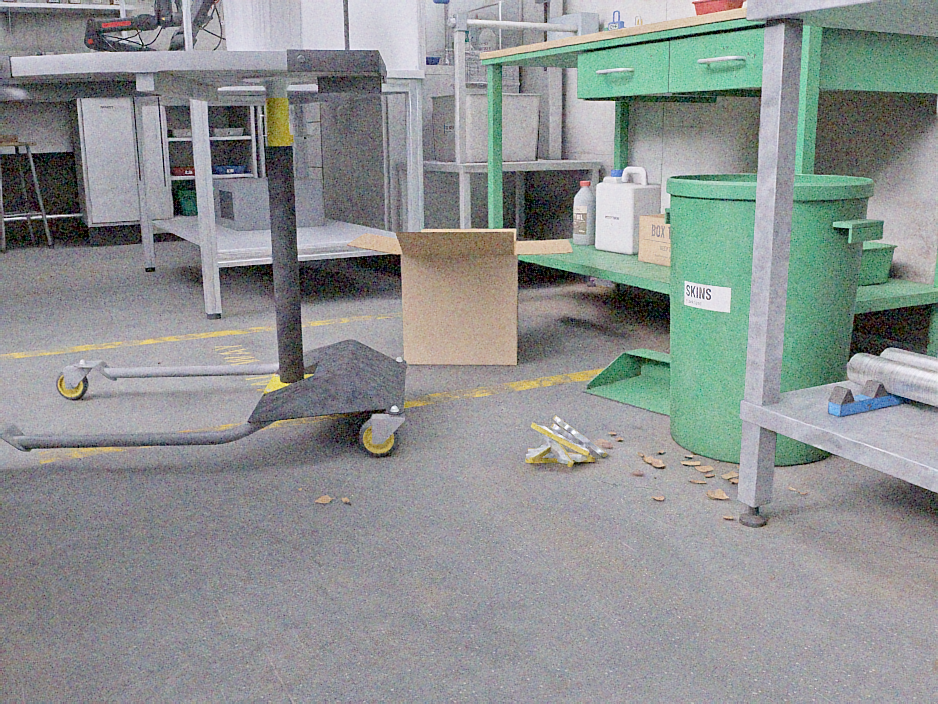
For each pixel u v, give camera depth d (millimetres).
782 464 1670
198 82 1818
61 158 5691
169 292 3671
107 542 1389
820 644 1086
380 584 1254
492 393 2177
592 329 2875
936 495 1527
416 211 3377
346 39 3141
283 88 1767
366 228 3721
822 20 1259
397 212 3924
